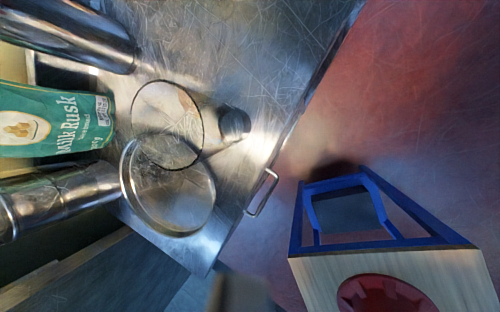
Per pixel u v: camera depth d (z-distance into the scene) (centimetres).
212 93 30.1
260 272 145.6
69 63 33.7
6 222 28.9
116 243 48.8
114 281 55.3
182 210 39.3
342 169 105.1
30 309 36.4
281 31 24.6
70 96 30.7
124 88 36.0
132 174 41.6
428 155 91.0
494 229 90.9
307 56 24.3
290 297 141.6
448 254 37.3
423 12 80.0
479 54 78.2
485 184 87.6
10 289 35.5
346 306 45.5
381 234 107.4
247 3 25.1
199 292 177.0
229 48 27.3
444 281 38.8
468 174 88.4
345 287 45.4
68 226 54.0
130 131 38.5
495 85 79.0
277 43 25.0
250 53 26.5
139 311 80.7
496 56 77.1
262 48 25.8
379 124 93.9
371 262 42.7
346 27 74.7
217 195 35.3
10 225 29.0
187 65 30.3
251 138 29.8
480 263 36.1
